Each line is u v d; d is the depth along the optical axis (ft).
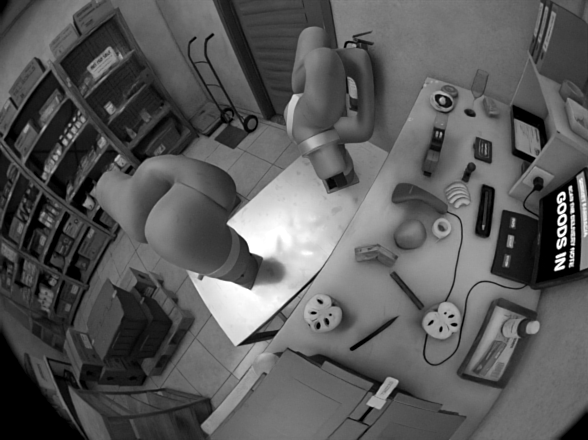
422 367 1.240
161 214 0.575
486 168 2.197
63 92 3.571
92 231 5.160
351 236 2.083
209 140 8.063
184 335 3.982
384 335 1.495
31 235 2.760
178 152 7.721
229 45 5.641
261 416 0.663
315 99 1.116
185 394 2.851
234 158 7.193
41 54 2.058
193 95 8.837
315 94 1.118
